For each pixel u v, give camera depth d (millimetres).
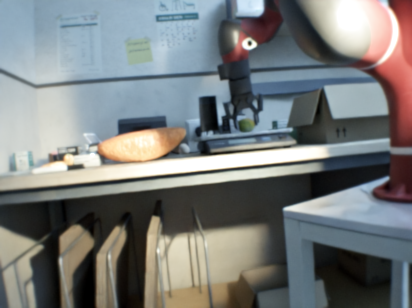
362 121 962
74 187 786
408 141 509
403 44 516
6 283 944
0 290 771
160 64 1459
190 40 1472
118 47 1432
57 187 780
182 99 1477
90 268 1228
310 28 459
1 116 1045
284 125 1302
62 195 782
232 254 1531
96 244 1447
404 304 783
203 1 1476
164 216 1483
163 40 1456
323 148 830
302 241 529
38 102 1394
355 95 935
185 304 1315
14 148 1133
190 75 1478
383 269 1286
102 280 846
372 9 464
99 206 1443
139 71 1448
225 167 800
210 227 1513
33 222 1233
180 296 1392
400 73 526
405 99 513
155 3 1446
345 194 621
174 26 1461
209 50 1487
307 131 1089
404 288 781
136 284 1476
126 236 1281
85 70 1415
